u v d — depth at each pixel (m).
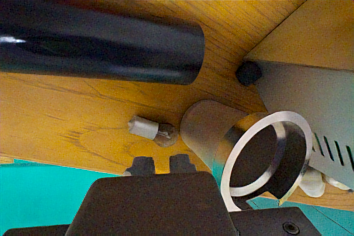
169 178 0.051
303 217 0.066
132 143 0.195
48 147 0.166
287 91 0.193
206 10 0.185
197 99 0.209
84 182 0.317
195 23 0.148
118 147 0.190
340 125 0.168
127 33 0.121
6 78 0.142
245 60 0.212
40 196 0.296
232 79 0.219
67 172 0.302
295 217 0.066
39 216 0.304
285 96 0.201
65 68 0.119
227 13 0.195
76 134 0.172
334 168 0.224
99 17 0.115
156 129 0.182
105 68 0.125
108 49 0.119
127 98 0.180
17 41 0.101
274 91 0.210
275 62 0.178
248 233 0.061
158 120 0.198
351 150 0.180
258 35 0.216
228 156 0.123
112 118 0.180
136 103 0.185
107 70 0.127
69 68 0.119
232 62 0.213
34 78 0.148
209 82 0.209
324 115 0.175
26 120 0.154
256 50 0.209
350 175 0.209
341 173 0.220
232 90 0.224
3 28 0.097
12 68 0.112
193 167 0.106
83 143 0.176
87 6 0.114
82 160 0.180
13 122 0.151
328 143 0.200
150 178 0.051
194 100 0.208
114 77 0.136
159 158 0.212
